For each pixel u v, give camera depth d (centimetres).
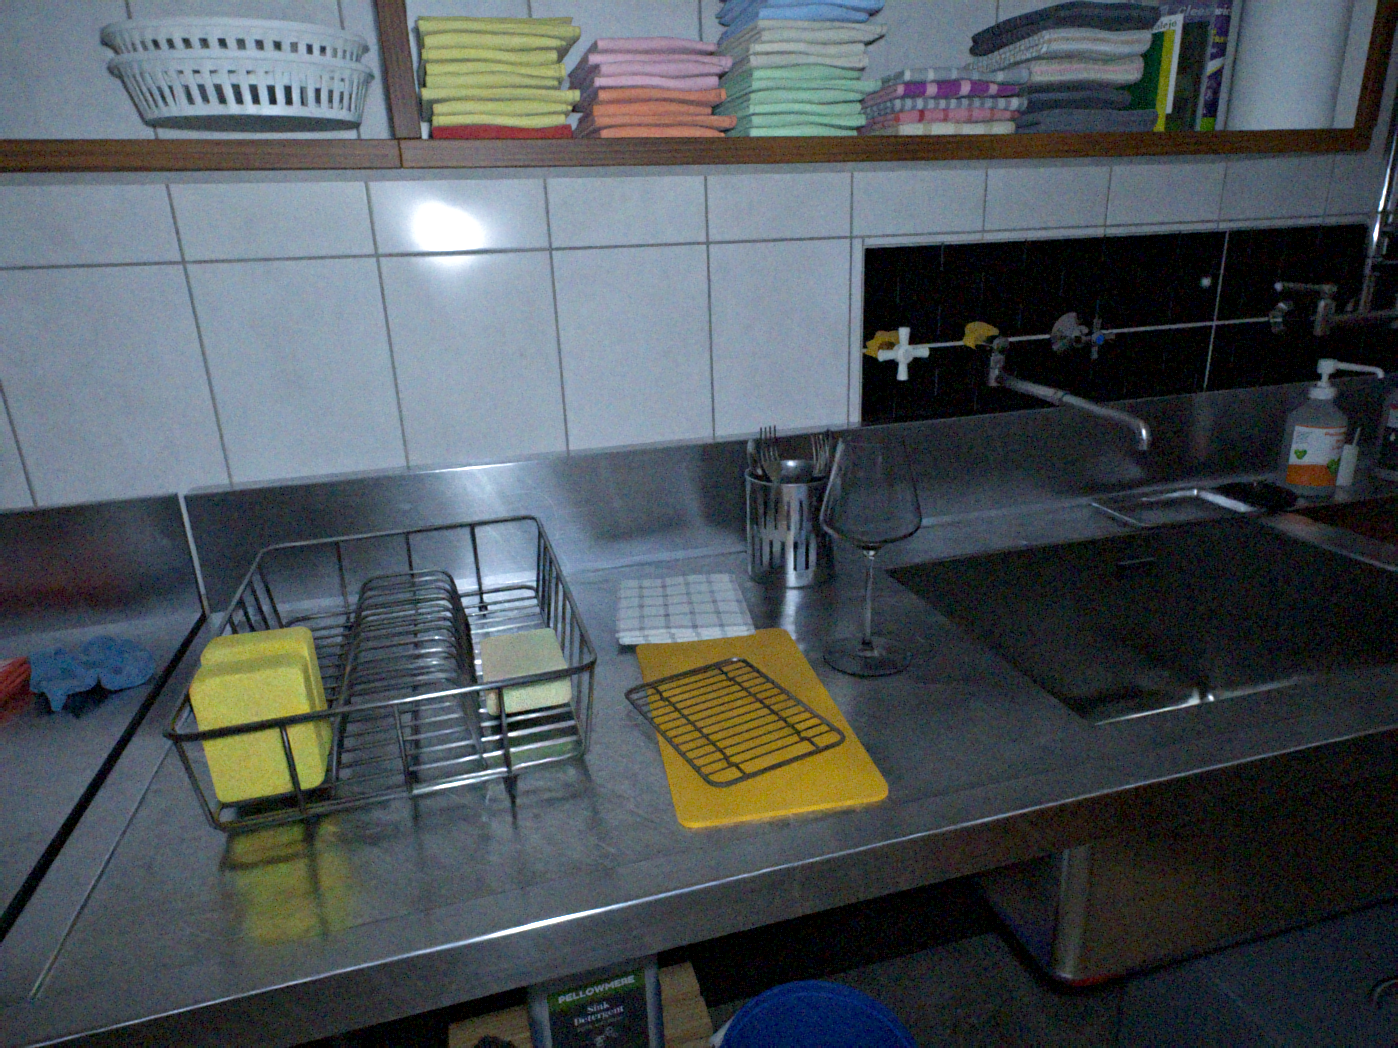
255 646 70.8
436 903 60.7
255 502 107.7
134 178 90.4
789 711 82.4
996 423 134.0
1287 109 111.5
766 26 92.2
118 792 73.9
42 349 100.6
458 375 114.0
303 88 84.8
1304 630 124.2
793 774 72.8
